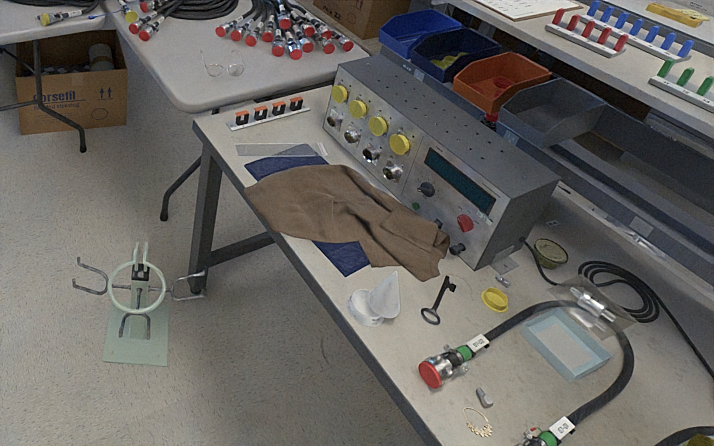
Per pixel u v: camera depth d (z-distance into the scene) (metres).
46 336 1.698
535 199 1.077
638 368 0.968
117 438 1.465
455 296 1.075
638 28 1.079
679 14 1.891
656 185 2.455
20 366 1.615
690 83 0.938
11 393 1.549
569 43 1.069
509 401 0.907
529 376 0.945
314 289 1.097
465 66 1.344
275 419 1.527
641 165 2.030
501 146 1.155
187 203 2.208
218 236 2.072
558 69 3.017
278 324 1.775
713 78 0.891
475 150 1.138
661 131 1.934
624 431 0.876
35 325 1.727
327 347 1.717
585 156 1.259
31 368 1.612
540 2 1.225
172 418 1.515
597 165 1.234
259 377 1.625
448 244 1.172
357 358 1.691
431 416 0.880
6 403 1.525
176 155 2.454
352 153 1.419
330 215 1.209
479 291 1.088
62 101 2.470
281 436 1.491
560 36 1.091
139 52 1.841
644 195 1.157
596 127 1.197
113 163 2.387
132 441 1.461
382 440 1.496
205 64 1.775
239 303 1.833
